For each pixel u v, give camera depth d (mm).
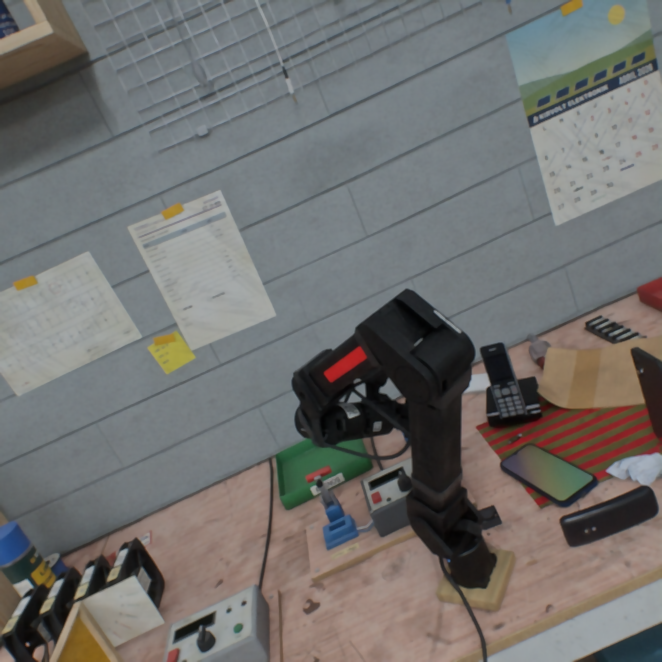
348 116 1247
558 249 1396
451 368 641
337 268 1335
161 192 1241
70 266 1254
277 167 1255
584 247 1403
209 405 1386
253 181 1257
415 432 717
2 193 1201
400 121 1264
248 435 1422
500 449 1095
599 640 782
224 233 1277
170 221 1255
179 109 1203
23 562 1175
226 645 850
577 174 1349
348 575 964
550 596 780
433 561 916
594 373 1190
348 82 1228
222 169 1242
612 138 1337
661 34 1293
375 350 658
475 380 1347
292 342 1370
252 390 1390
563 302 1436
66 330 1290
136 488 1421
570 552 829
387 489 1018
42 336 1287
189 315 1317
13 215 1214
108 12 1137
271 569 1059
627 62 1294
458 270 1376
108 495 1416
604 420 1053
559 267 1412
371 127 1259
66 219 1230
